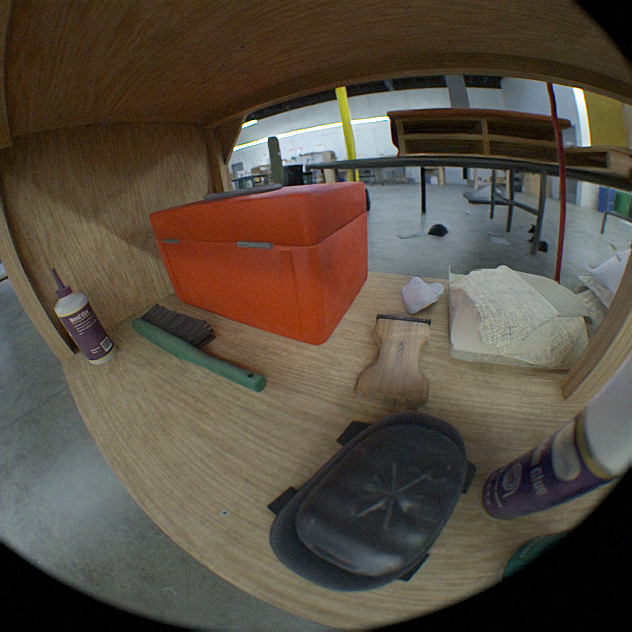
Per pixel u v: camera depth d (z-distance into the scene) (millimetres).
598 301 161
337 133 9322
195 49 211
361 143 9028
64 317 281
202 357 306
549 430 92
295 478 152
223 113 507
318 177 8392
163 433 208
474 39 139
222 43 210
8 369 491
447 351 275
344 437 185
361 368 288
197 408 250
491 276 325
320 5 137
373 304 435
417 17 132
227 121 546
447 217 1919
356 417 214
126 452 172
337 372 289
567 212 1785
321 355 328
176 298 578
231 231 336
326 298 323
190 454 182
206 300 471
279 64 304
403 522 61
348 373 284
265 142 11553
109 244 452
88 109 277
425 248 1224
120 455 165
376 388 229
